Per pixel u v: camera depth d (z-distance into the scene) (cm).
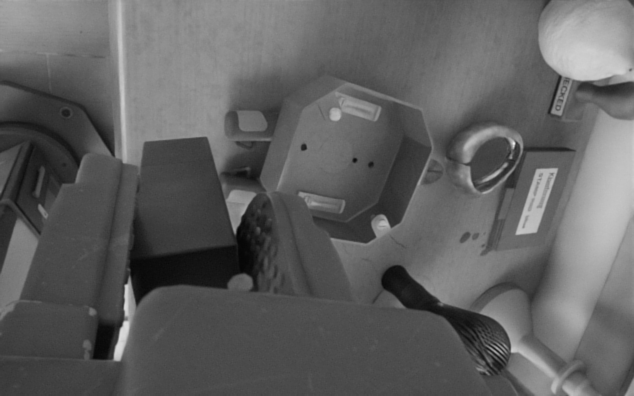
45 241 7.0
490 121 39.0
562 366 44.3
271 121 30.2
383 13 32.4
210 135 30.7
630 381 41.2
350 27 31.8
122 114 29.2
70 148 100.9
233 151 31.8
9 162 80.3
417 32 34.1
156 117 28.8
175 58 28.0
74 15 97.1
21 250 67.0
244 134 29.6
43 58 97.9
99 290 6.6
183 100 29.1
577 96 40.7
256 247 10.6
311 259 9.1
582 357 48.4
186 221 10.2
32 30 95.1
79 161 103.1
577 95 40.6
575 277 50.0
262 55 30.0
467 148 37.5
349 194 34.3
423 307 37.8
